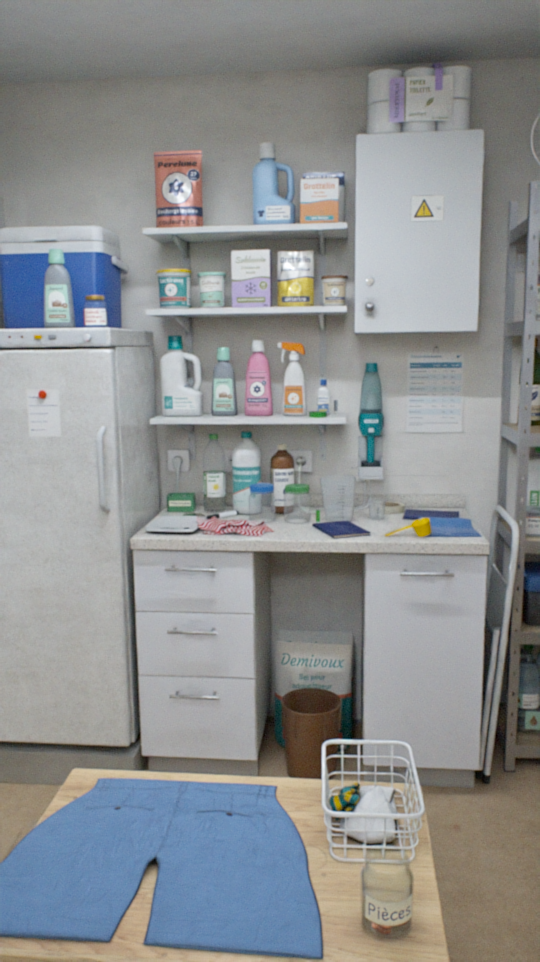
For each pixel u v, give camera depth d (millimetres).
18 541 2557
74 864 1149
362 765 2832
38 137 2913
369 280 2652
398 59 2694
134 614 2701
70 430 2473
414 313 2659
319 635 3028
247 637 2596
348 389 2955
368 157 2588
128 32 2436
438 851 2345
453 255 2613
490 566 2934
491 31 2464
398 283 2647
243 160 2851
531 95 2714
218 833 1208
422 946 990
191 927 1019
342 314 2909
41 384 2457
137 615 2623
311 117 2801
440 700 2563
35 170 2936
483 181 2778
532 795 2630
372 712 2595
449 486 2978
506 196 2779
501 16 2352
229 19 2349
